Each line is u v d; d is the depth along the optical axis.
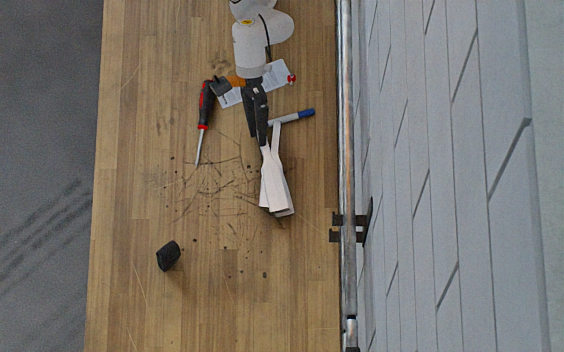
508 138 1.292
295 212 3.422
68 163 4.432
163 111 3.521
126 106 3.524
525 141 1.214
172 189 3.439
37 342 4.203
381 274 2.481
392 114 2.324
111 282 3.342
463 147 1.558
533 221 1.184
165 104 3.529
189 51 3.589
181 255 3.372
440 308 1.728
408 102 2.095
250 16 3.316
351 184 2.753
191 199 3.429
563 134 1.212
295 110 3.530
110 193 3.431
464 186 1.548
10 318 4.230
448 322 1.660
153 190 3.437
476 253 1.463
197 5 3.642
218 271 3.358
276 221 3.412
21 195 4.386
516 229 1.250
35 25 4.622
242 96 3.409
